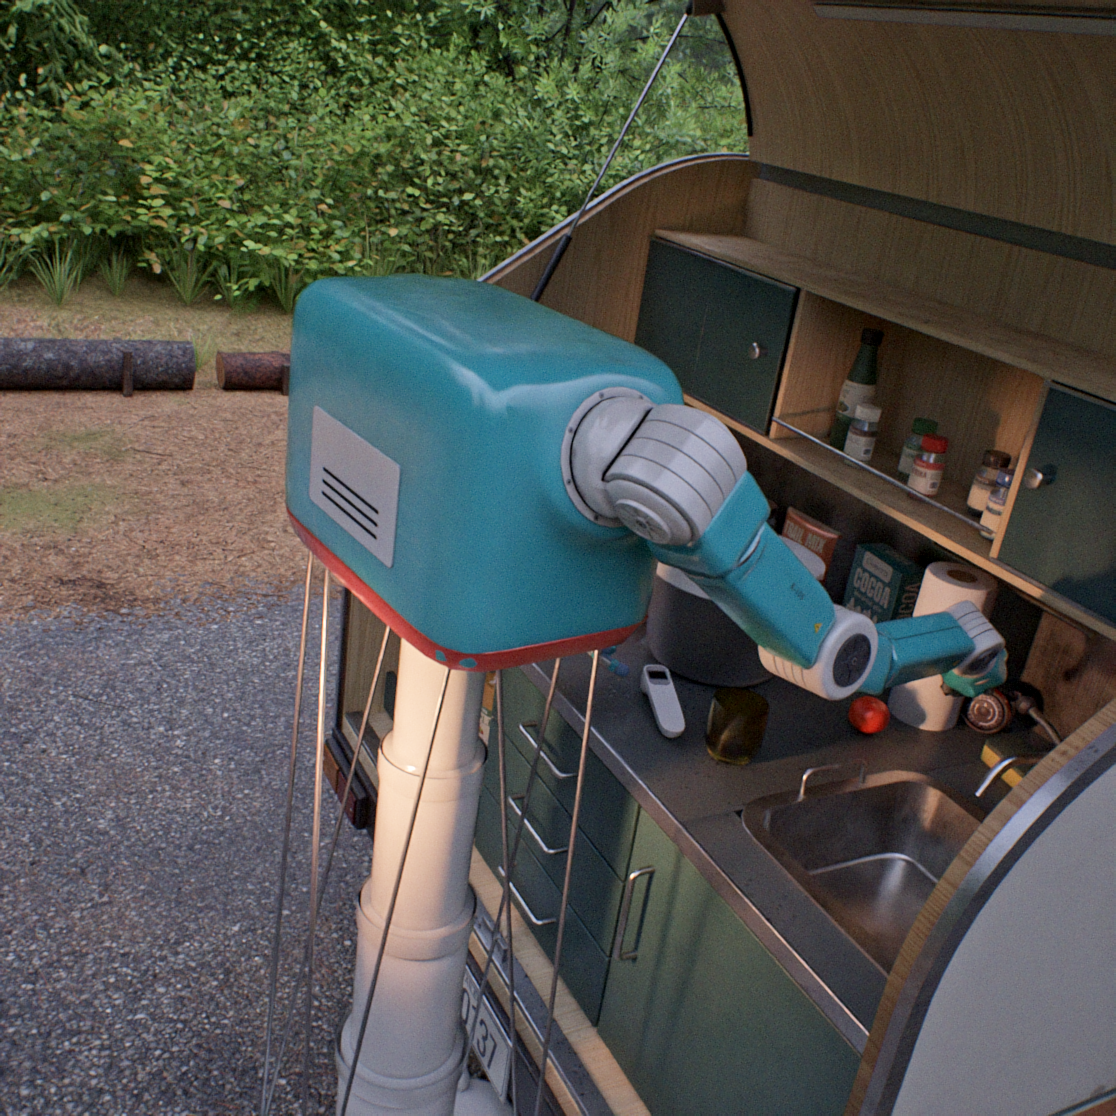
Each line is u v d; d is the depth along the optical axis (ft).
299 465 4.122
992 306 5.858
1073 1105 3.988
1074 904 3.386
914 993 3.198
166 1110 6.586
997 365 5.858
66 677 10.564
